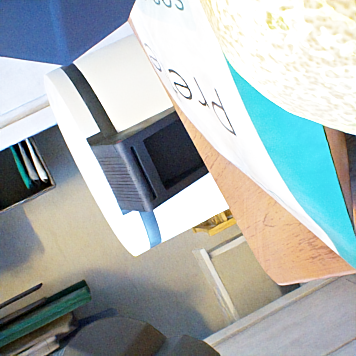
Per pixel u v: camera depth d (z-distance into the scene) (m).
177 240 2.641
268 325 1.837
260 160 0.264
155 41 0.283
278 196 0.280
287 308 1.893
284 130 0.244
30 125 1.831
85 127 1.107
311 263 0.408
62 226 2.579
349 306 1.749
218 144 0.301
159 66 0.318
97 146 1.072
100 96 1.126
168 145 1.100
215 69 0.247
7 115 1.833
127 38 1.225
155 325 2.616
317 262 0.397
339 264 0.365
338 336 1.641
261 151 0.259
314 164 0.248
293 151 0.248
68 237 2.580
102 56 1.190
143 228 1.164
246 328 1.886
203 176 1.092
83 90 1.136
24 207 2.561
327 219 0.262
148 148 1.093
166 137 1.098
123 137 1.039
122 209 1.115
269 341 1.757
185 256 2.644
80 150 1.138
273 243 0.464
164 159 1.101
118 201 1.109
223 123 0.272
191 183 1.078
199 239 2.654
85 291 2.069
